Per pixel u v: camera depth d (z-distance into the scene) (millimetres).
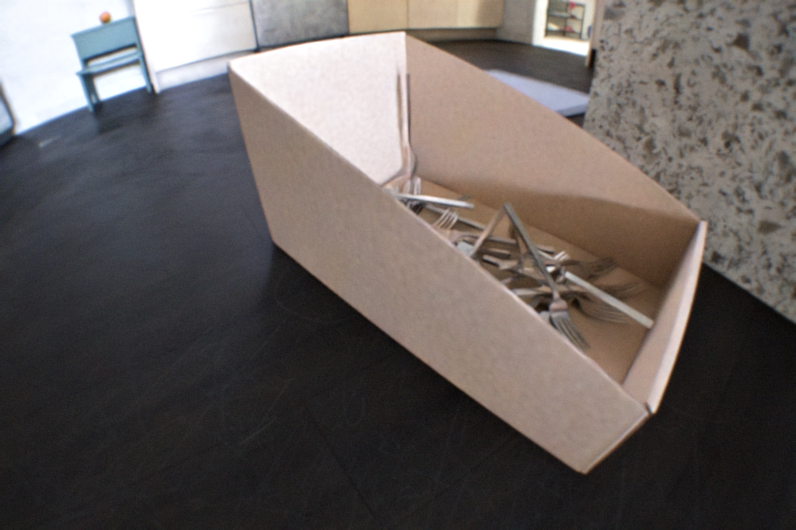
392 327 327
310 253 385
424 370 310
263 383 300
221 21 1591
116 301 381
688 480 202
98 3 1500
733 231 353
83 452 229
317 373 309
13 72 1370
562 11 3538
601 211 392
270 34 1783
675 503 191
